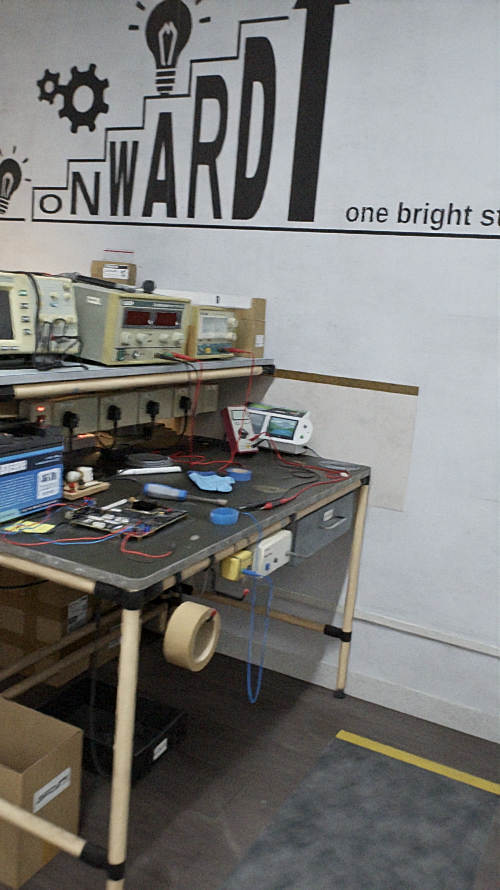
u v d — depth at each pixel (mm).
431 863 1683
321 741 2126
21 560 1327
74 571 1267
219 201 2404
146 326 1713
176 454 2148
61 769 1586
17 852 1499
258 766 1987
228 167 2375
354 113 2171
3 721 1737
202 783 1898
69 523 1449
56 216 2713
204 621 1314
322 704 2325
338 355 2284
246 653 2554
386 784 1952
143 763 1882
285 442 2269
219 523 1544
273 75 2269
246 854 1664
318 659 2443
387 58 2109
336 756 2055
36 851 1552
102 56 2540
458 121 2043
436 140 2075
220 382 2481
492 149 2012
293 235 2303
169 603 2571
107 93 2549
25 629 2315
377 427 2252
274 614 2443
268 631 2517
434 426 2175
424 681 2285
